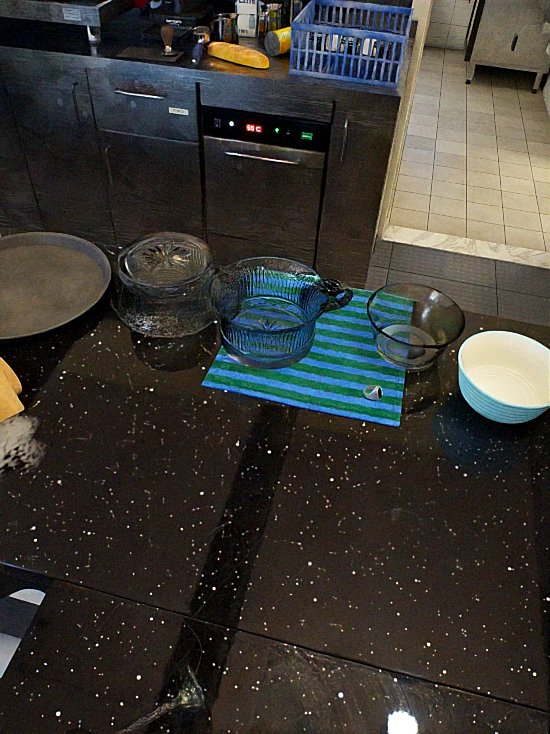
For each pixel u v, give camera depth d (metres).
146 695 0.545
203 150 2.042
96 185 2.233
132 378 0.837
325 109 1.819
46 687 0.545
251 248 2.268
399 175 3.332
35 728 0.520
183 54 1.906
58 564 0.633
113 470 0.724
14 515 0.673
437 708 0.547
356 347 0.901
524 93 4.419
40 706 0.533
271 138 1.929
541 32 3.858
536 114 4.118
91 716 0.530
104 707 0.536
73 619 0.592
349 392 0.832
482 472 0.745
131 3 1.997
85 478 0.713
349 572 0.641
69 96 1.996
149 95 1.886
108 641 0.578
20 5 1.853
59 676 0.553
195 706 0.540
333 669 0.569
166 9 2.065
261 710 0.540
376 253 2.746
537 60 4.247
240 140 1.966
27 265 1.013
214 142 1.989
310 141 1.903
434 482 0.731
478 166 3.465
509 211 3.093
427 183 3.277
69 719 0.527
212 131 1.962
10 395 0.780
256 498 0.704
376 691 0.556
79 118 2.009
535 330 0.953
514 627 0.605
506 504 0.712
